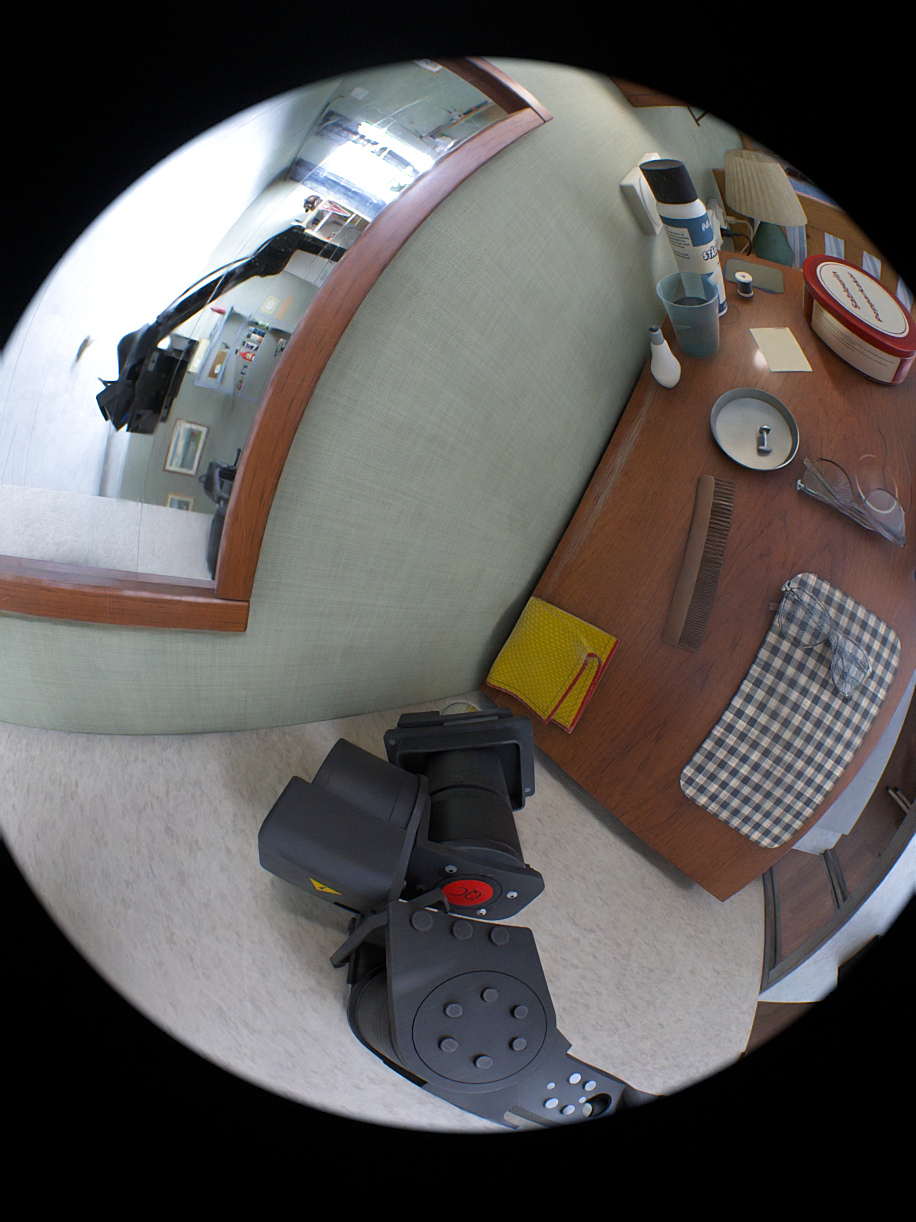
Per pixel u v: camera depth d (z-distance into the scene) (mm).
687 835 215
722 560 236
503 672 356
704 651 242
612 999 82
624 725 285
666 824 233
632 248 180
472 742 186
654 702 268
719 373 223
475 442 223
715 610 238
